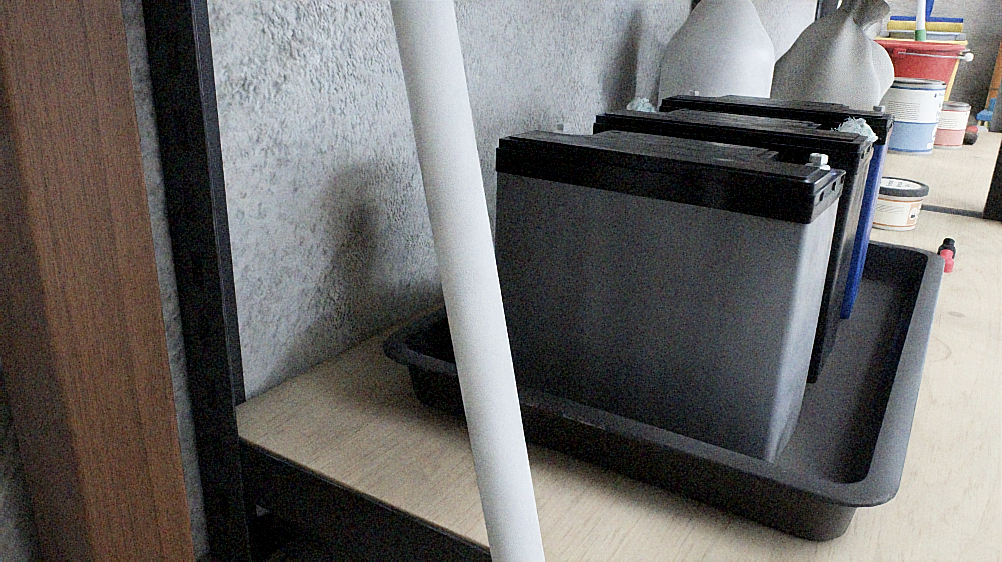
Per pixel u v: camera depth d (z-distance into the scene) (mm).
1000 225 950
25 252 295
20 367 326
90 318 315
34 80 277
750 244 377
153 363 345
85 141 298
